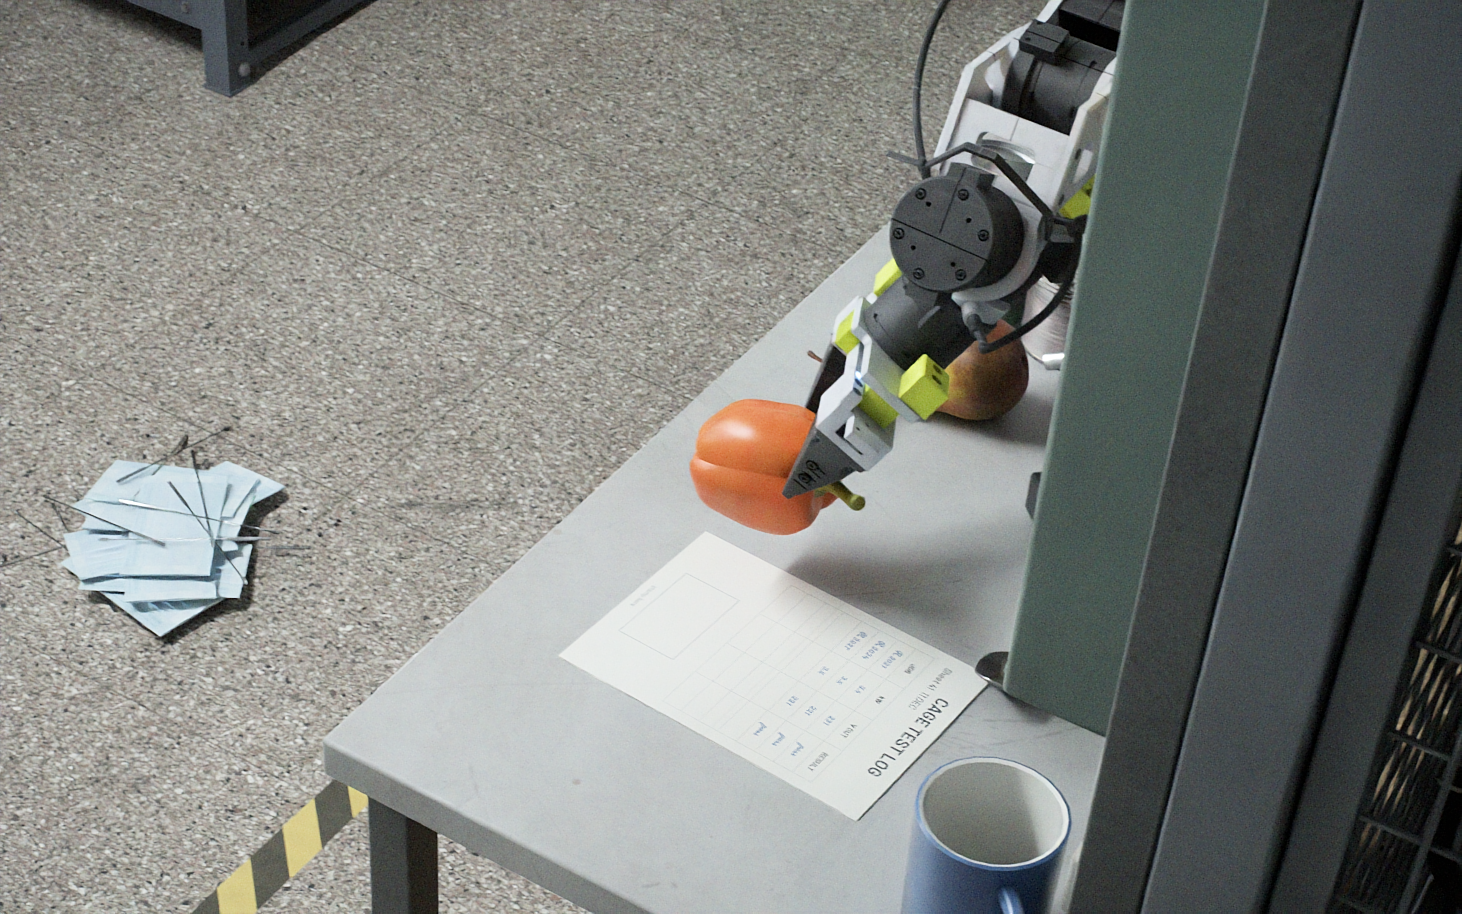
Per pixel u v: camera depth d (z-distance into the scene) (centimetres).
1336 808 105.9
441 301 325.4
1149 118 100.4
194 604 273.7
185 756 258.2
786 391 169.8
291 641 272.9
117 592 274.5
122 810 251.6
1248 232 93.0
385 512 291.2
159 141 351.3
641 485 160.7
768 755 142.2
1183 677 105.7
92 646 270.0
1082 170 137.9
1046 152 135.9
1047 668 118.6
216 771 256.8
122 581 275.1
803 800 139.8
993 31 393.9
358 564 283.7
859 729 144.4
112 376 307.9
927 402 140.6
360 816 253.4
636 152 357.7
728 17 391.3
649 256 337.0
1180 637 104.7
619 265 334.8
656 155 357.5
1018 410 169.9
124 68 366.4
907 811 139.7
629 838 136.6
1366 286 90.9
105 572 274.5
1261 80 89.5
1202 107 98.9
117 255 328.5
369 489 294.3
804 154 360.5
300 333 317.7
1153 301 104.8
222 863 247.1
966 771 130.0
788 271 336.5
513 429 305.2
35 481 291.1
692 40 384.7
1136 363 106.9
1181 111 99.5
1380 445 94.1
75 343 312.7
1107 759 110.4
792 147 361.8
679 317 326.3
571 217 343.2
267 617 275.7
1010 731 145.3
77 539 280.0
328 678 268.8
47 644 269.8
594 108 366.6
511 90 369.0
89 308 318.8
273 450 298.7
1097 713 118.4
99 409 302.6
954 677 148.4
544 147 357.1
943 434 167.2
